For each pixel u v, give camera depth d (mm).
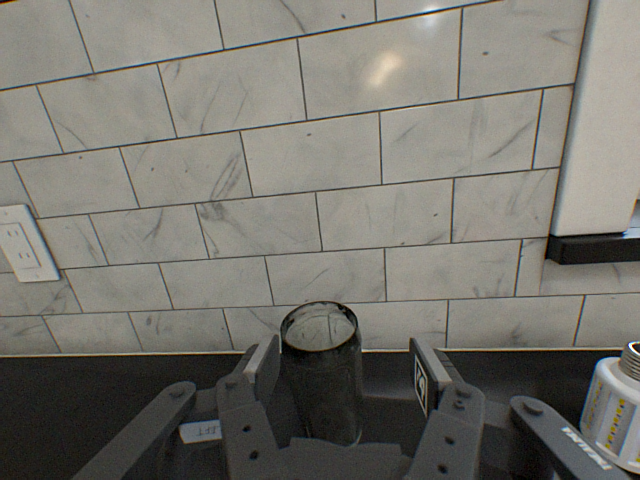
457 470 63
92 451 306
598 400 245
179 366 411
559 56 257
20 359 472
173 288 397
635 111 257
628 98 254
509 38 256
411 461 72
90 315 432
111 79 309
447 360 124
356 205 326
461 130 286
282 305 387
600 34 241
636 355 219
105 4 284
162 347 438
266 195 334
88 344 455
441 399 93
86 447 311
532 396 304
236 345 420
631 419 223
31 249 392
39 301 434
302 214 337
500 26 254
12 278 424
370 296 365
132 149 333
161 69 299
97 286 411
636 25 237
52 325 449
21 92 325
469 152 293
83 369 430
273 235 351
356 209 327
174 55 293
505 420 90
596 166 276
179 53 292
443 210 316
